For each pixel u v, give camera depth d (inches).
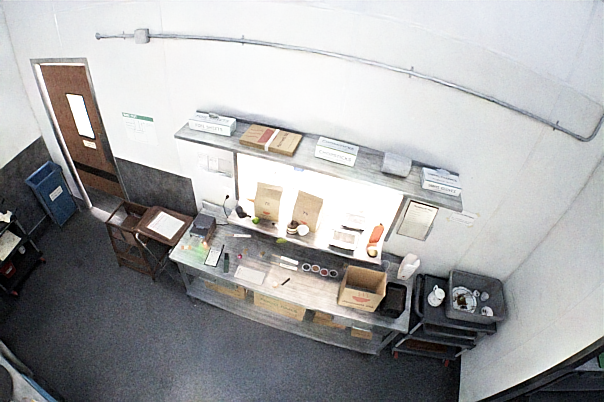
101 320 101.48
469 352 88.73
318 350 102.24
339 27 54.54
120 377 86.44
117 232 110.95
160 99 80.99
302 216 86.62
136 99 83.73
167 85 76.86
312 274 88.31
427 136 63.46
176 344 99.49
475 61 48.77
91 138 106.32
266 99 71.15
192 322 106.86
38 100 100.62
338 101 65.65
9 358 71.84
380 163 68.39
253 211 93.90
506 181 62.27
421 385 90.91
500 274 82.03
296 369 96.51
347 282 85.49
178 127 85.94
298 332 98.22
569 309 47.63
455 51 49.23
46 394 62.02
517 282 75.17
